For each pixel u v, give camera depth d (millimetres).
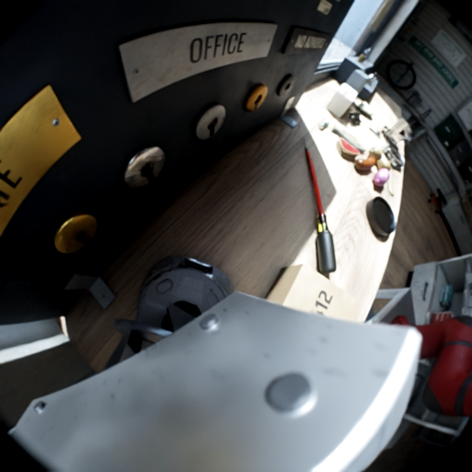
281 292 220
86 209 130
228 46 109
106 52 51
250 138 350
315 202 332
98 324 198
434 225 1525
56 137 62
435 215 1610
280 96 281
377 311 989
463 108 603
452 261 719
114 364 70
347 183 370
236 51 121
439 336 254
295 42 158
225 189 302
